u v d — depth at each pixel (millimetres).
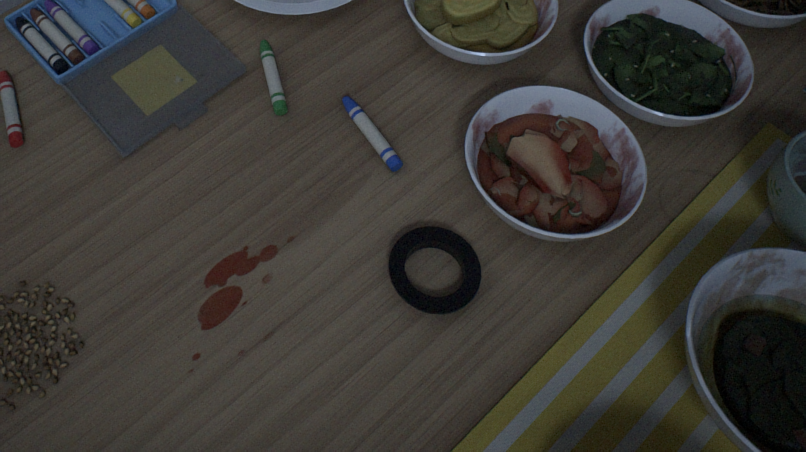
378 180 657
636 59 701
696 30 723
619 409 545
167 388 561
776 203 594
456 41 720
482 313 588
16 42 753
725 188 644
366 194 649
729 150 667
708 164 659
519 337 577
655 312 584
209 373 567
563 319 584
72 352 574
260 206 645
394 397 554
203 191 654
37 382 565
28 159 676
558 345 571
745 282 564
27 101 712
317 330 583
